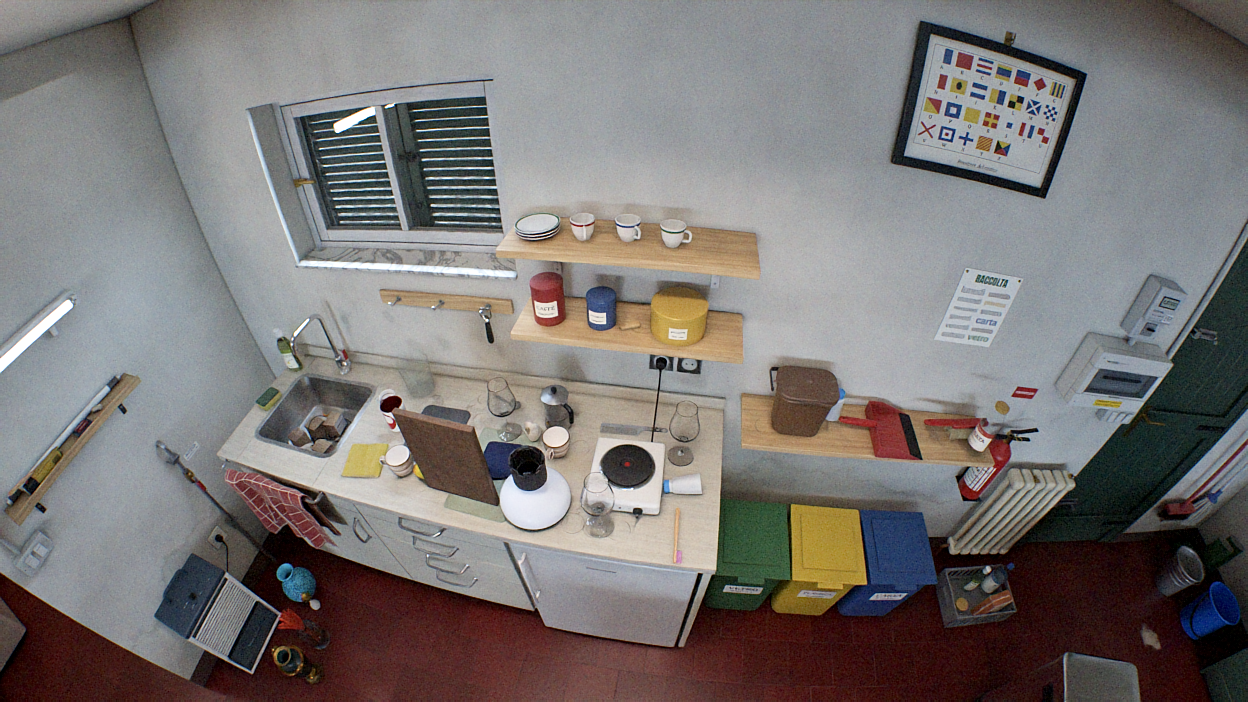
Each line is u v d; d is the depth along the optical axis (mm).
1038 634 1632
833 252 1202
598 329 1311
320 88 1090
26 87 660
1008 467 1622
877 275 1218
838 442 1413
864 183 1065
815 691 1619
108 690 1248
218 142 1226
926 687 1560
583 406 1643
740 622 1878
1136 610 1576
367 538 1584
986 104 851
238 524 1739
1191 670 1231
